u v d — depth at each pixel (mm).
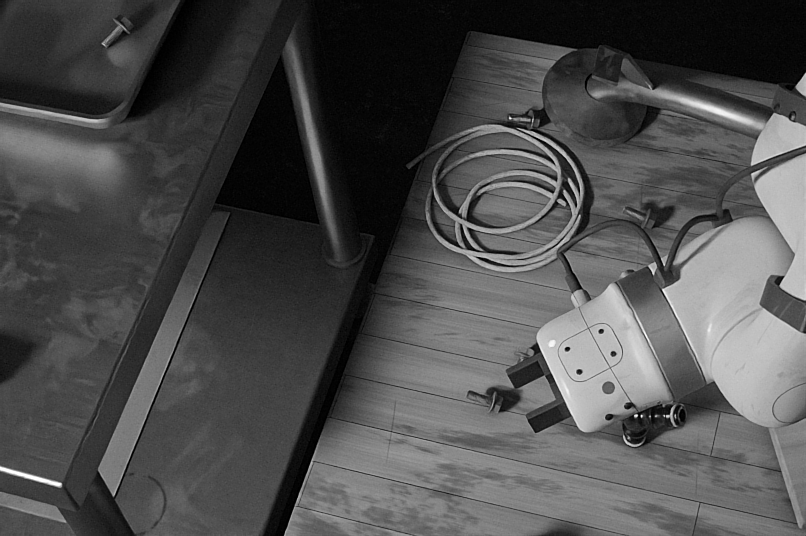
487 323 1269
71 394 1060
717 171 1331
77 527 1178
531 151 1362
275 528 1602
